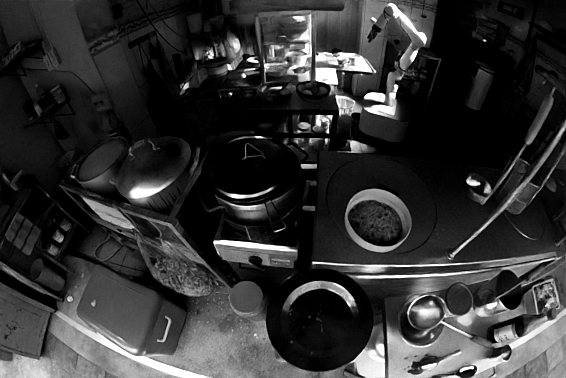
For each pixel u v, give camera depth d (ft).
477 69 6.513
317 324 1.372
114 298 2.561
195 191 2.330
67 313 3.168
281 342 1.265
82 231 4.766
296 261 2.381
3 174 2.460
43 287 3.311
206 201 2.593
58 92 2.859
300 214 2.571
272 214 2.040
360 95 8.279
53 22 1.910
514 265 1.321
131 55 3.749
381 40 6.408
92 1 2.162
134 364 2.717
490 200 1.847
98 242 4.534
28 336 2.063
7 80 2.167
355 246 1.728
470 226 1.689
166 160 2.175
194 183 2.284
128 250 4.394
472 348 1.212
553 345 1.459
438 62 5.610
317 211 1.988
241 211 1.952
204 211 2.574
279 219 2.163
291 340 1.293
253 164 2.069
